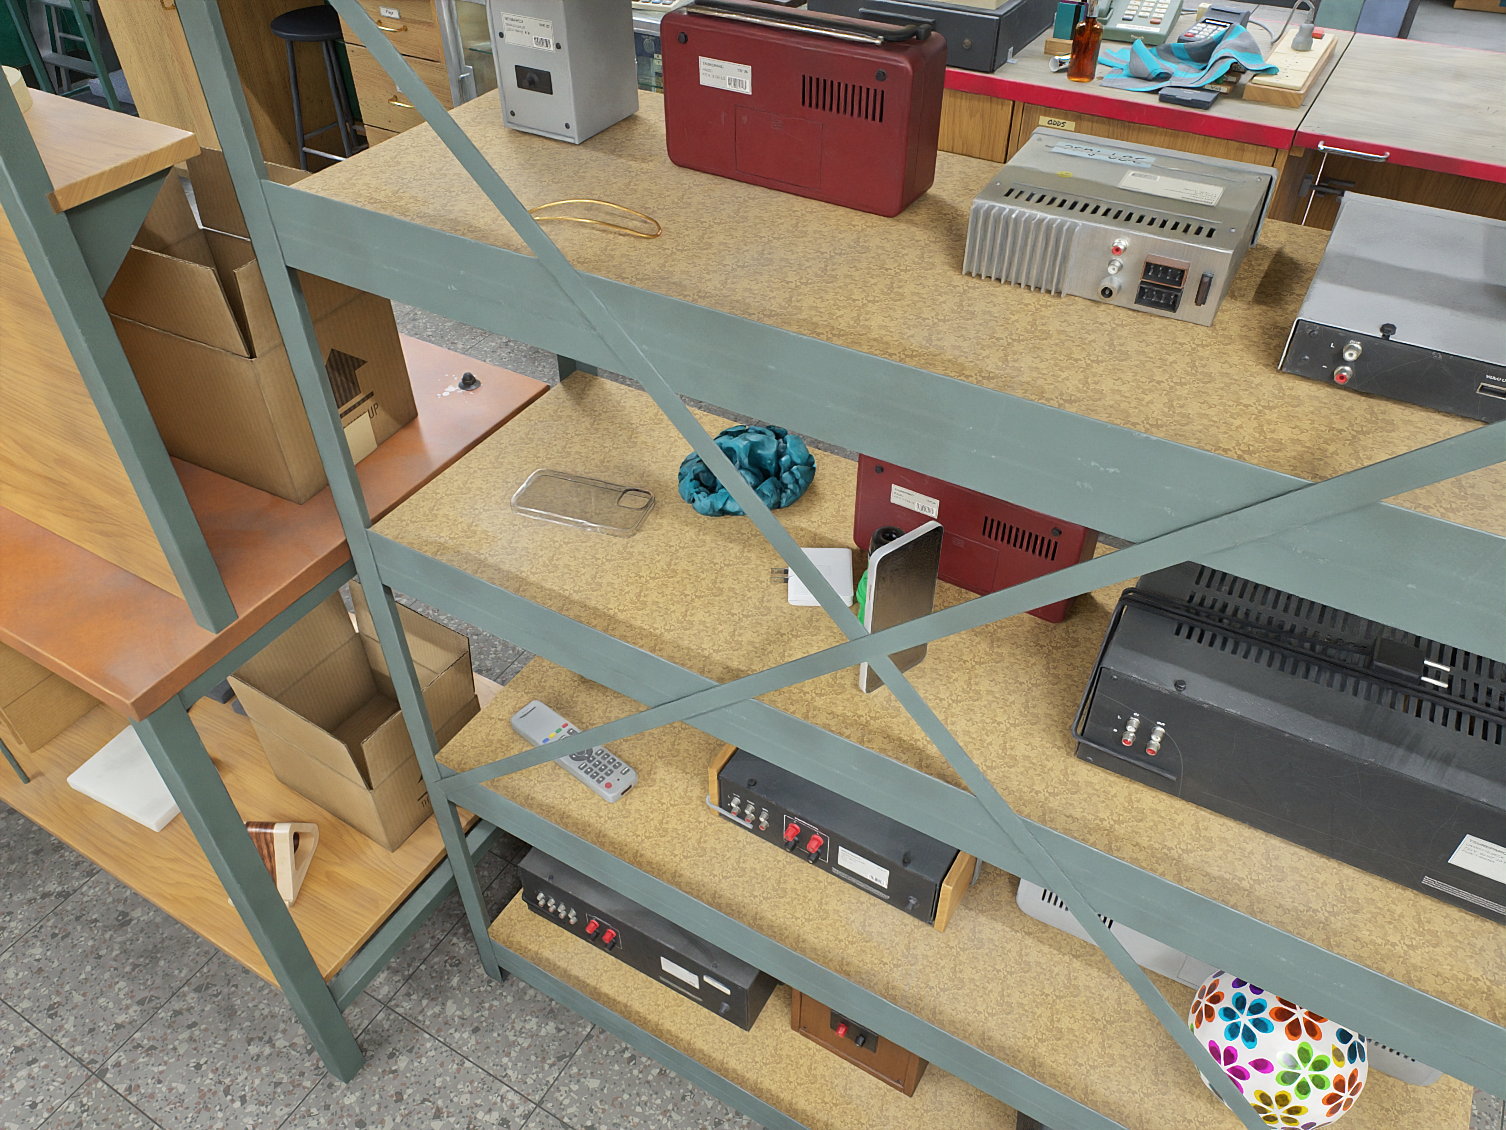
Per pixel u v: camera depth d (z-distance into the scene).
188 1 0.836
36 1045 1.718
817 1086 1.559
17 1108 1.648
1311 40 2.157
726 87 0.928
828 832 1.264
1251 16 5.453
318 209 0.903
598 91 1.033
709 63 0.923
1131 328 0.785
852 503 1.236
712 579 1.147
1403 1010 0.797
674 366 0.799
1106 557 0.696
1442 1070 0.812
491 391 1.485
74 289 0.904
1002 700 1.021
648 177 0.986
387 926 1.672
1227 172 0.841
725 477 0.835
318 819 1.794
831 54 0.863
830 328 0.789
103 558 1.243
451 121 0.770
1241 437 0.687
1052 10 2.383
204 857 1.744
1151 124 2.083
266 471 1.298
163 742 1.151
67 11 4.786
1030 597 0.746
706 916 1.279
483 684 2.006
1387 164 2.433
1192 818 0.924
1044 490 0.697
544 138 1.056
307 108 4.068
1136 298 0.785
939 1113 1.530
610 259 0.871
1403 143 1.917
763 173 0.957
